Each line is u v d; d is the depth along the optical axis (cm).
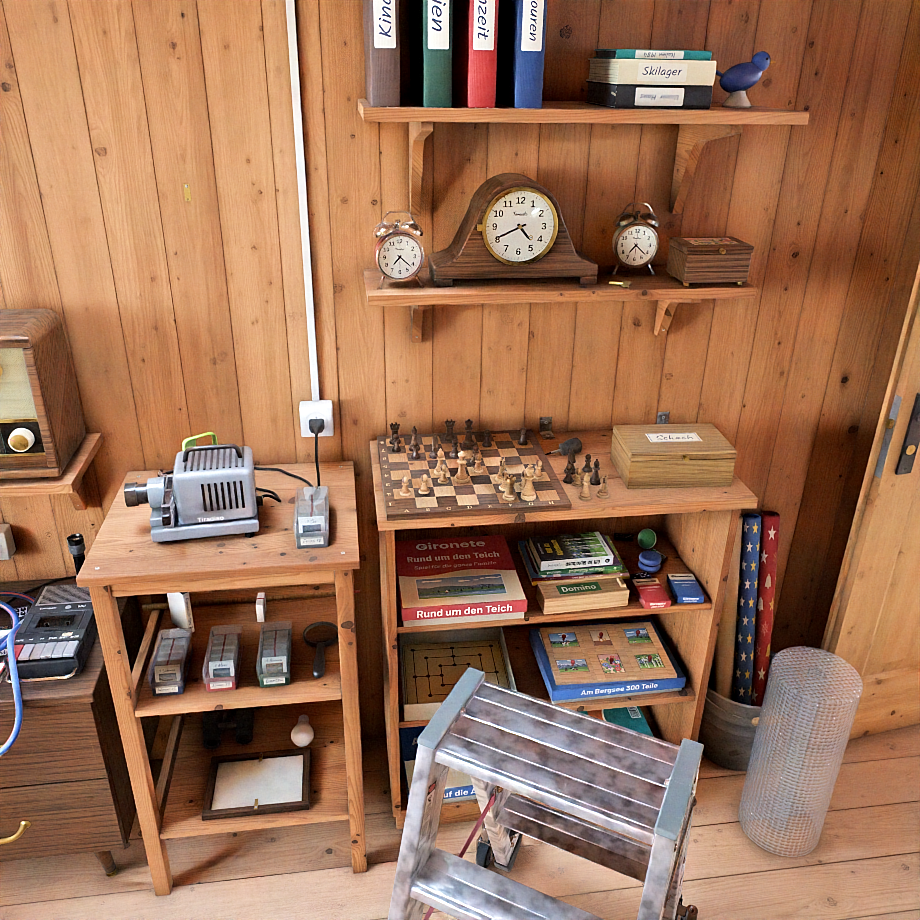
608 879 198.7
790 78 175.0
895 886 198.3
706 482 177.7
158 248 171.5
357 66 162.1
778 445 214.6
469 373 193.5
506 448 190.4
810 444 215.9
